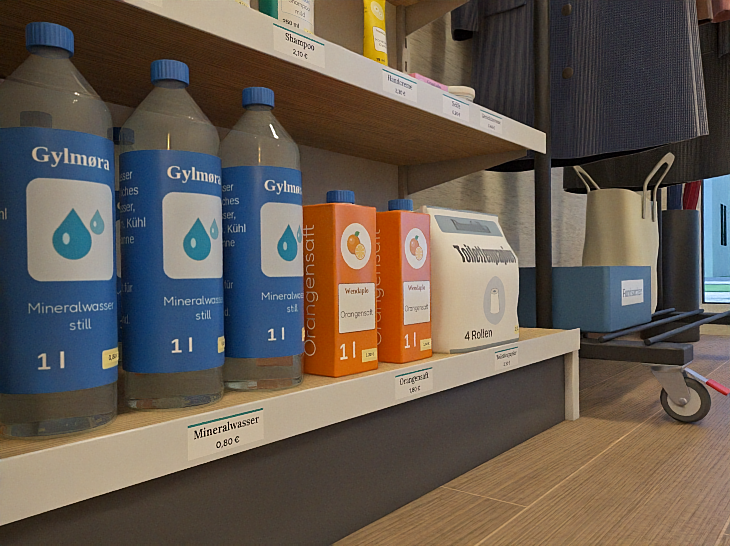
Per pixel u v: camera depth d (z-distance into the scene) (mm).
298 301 595
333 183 1166
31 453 376
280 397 536
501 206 1820
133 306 497
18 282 413
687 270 2238
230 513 517
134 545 449
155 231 491
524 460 880
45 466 381
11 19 551
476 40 1442
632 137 1229
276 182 575
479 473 826
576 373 1115
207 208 511
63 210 420
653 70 1211
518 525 657
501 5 1385
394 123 950
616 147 1239
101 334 441
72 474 394
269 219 572
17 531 387
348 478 637
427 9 1295
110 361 449
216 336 520
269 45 610
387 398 659
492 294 887
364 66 728
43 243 414
